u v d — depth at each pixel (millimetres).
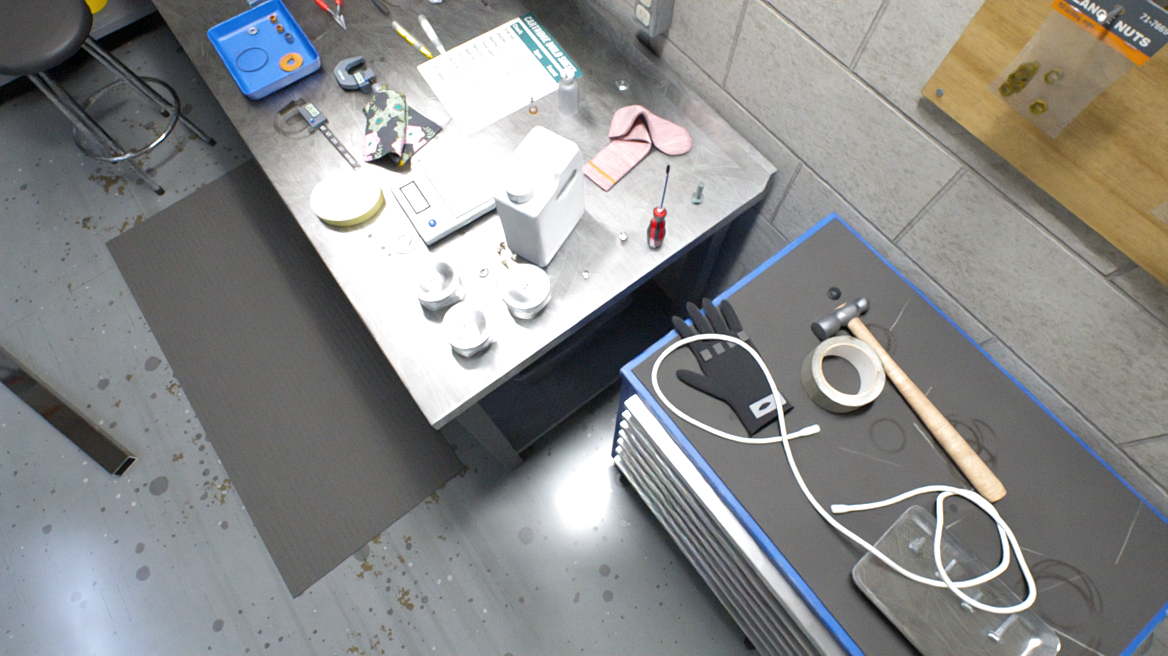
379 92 1182
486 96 1202
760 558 823
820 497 819
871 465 833
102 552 1765
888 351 895
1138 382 735
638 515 1764
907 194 863
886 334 905
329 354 1978
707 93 1117
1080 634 748
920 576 768
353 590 1708
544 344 999
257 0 1308
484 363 989
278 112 1197
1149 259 629
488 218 1095
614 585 1694
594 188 1113
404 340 1008
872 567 774
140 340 2019
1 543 1783
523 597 1689
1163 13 468
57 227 2200
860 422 856
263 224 2174
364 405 1909
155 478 1843
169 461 1862
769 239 1233
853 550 792
